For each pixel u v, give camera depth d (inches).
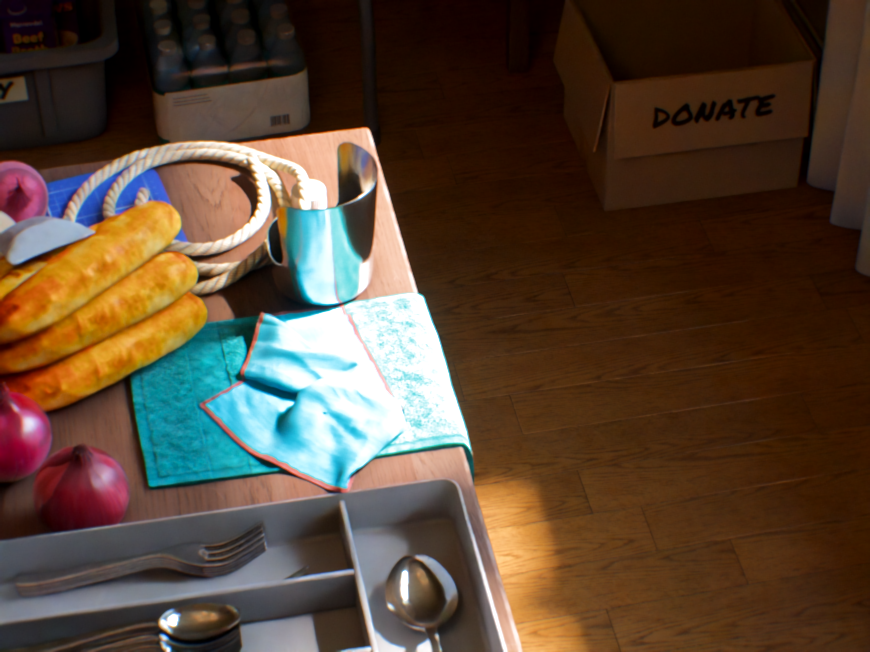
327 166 74.53
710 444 104.42
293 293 67.57
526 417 106.07
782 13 119.44
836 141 117.01
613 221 119.20
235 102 122.58
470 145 125.25
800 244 117.51
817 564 97.76
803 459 103.51
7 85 120.56
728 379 108.34
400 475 61.97
